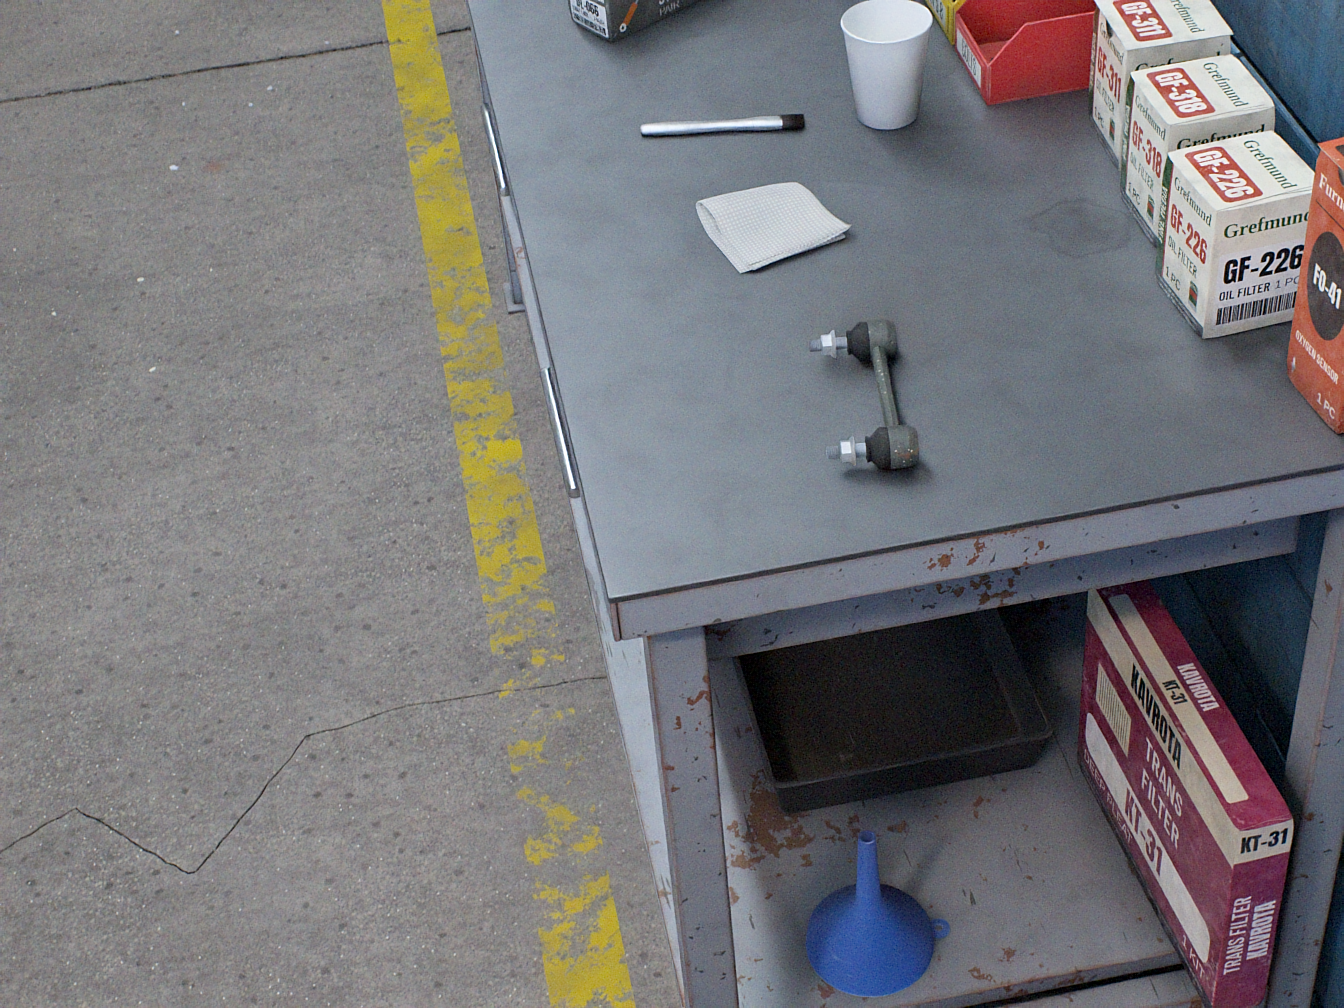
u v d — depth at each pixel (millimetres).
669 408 1616
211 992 2324
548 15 2106
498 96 1993
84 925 2408
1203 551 1693
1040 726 2163
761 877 2101
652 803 2185
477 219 3450
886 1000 1980
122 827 2515
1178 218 1616
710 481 1548
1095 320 1658
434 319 3248
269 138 3696
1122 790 2048
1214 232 1563
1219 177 1584
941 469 1537
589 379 1652
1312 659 1739
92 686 2700
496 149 2133
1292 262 1598
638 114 1949
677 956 2037
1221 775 1817
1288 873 1885
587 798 2491
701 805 1675
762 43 2030
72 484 3012
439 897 2397
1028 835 2115
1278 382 1582
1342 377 1500
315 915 2392
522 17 2107
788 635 1668
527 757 2548
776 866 2110
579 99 1977
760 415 1601
